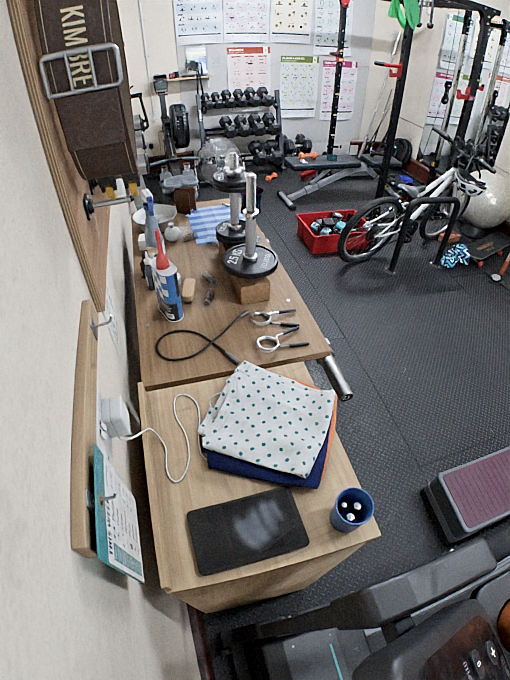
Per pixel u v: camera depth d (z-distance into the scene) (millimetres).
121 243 1374
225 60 3421
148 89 3504
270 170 4089
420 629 267
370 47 3497
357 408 1817
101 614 354
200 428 759
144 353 960
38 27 357
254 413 770
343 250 2481
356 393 1881
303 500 659
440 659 226
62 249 524
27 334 346
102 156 532
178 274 1155
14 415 285
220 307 1075
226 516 636
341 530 602
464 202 2701
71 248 581
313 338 976
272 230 3066
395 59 3641
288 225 3124
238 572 574
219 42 3254
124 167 567
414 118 3742
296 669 892
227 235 1137
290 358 931
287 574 716
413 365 1994
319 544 600
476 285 2506
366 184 3803
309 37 3343
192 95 3648
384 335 2166
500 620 325
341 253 2497
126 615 441
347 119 4150
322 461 680
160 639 588
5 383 280
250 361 928
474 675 231
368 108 4106
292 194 3399
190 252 1289
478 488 1276
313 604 1210
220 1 2927
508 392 1819
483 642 272
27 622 209
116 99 454
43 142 459
